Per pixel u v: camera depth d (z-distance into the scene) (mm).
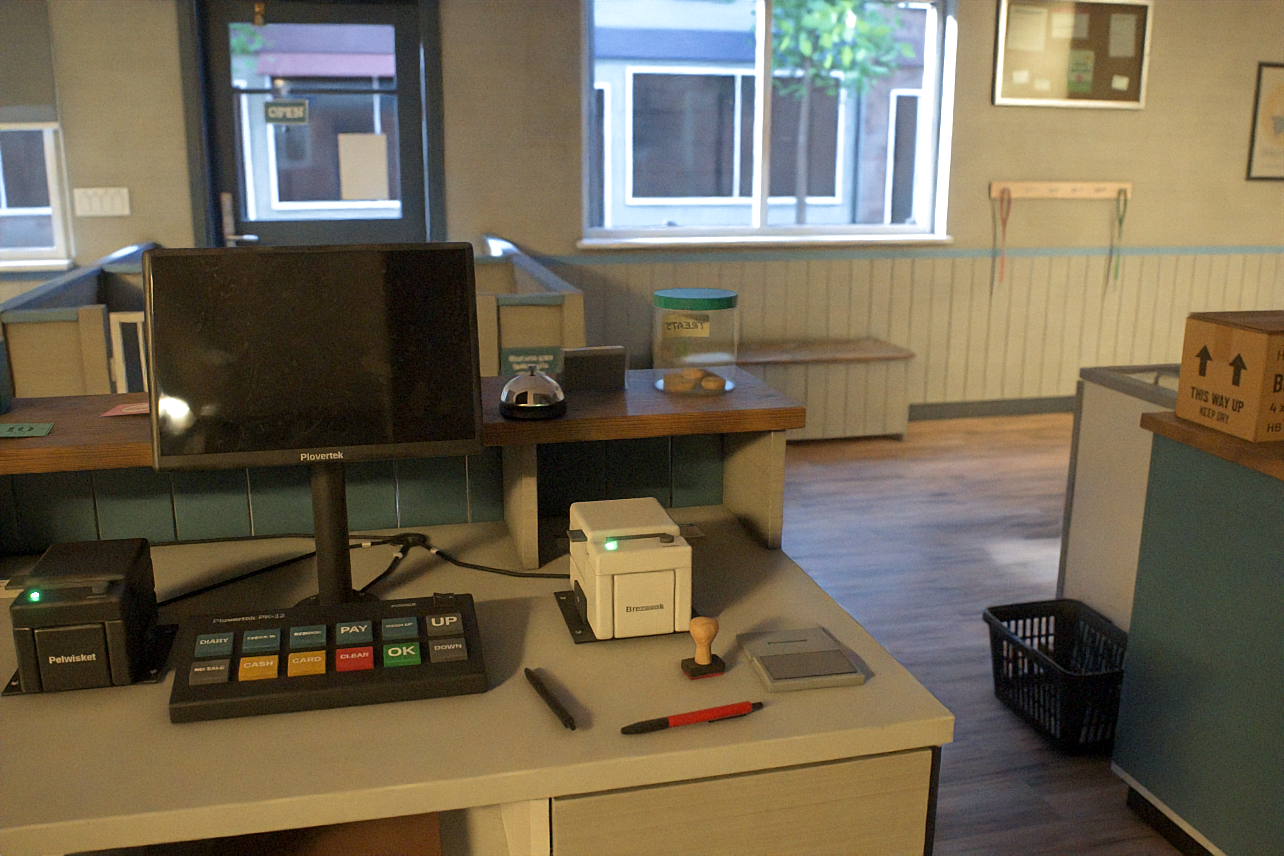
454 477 1594
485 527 1593
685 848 1030
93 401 1466
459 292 1199
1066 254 5982
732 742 1020
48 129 4727
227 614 1171
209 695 1049
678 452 1666
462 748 1007
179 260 1133
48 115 4654
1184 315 6256
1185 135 5995
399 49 5079
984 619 2948
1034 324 6036
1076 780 2586
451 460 1587
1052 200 5894
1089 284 6060
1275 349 2021
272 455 1155
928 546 4126
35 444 1253
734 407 1445
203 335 1138
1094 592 2971
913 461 5241
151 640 1188
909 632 3393
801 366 5344
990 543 4157
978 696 2993
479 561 1463
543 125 5178
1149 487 2315
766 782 1033
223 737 1020
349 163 5164
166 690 1107
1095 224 5989
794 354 5397
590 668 1165
